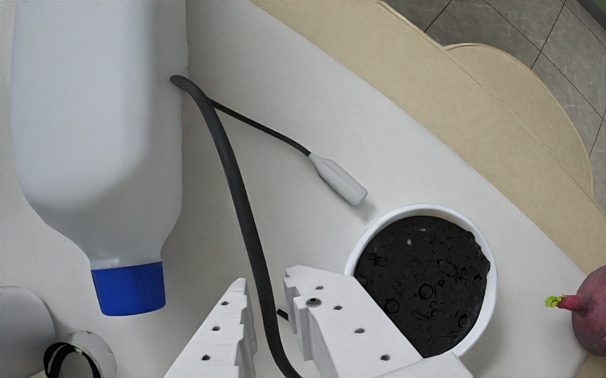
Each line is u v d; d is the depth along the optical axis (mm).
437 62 304
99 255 179
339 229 268
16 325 181
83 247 178
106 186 153
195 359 78
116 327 239
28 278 236
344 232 268
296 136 276
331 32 297
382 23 304
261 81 280
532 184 294
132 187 158
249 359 89
